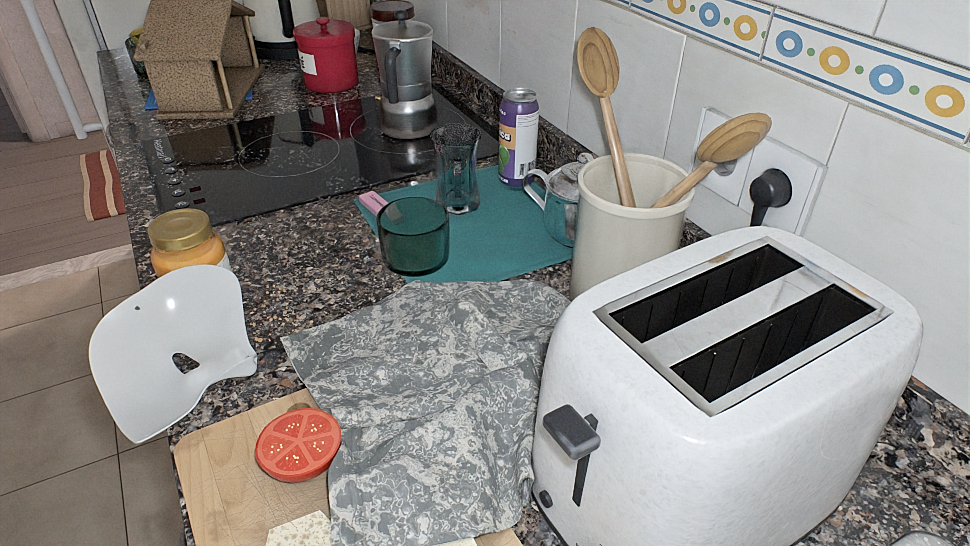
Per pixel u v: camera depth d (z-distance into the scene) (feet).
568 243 2.591
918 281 1.773
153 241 2.118
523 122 2.777
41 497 5.060
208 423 1.935
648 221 1.993
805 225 2.029
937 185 1.656
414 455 1.678
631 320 1.452
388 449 1.730
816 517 1.572
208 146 3.317
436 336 2.094
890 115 1.727
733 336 1.344
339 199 2.951
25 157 9.491
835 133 1.867
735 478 1.163
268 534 1.505
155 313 2.115
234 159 3.207
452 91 3.953
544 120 3.243
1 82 9.580
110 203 8.463
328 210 2.876
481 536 1.597
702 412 1.176
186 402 1.963
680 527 1.229
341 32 3.772
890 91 1.689
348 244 2.670
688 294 1.524
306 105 3.778
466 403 1.771
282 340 2.206
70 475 5.218
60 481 5.174
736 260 1.559
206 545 1.575
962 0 1.487
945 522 1.690
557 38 2.946
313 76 3.857
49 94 9.646
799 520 1.495
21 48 9.182
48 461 5.324
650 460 1.188
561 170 2.538
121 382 1.995
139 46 3.393
